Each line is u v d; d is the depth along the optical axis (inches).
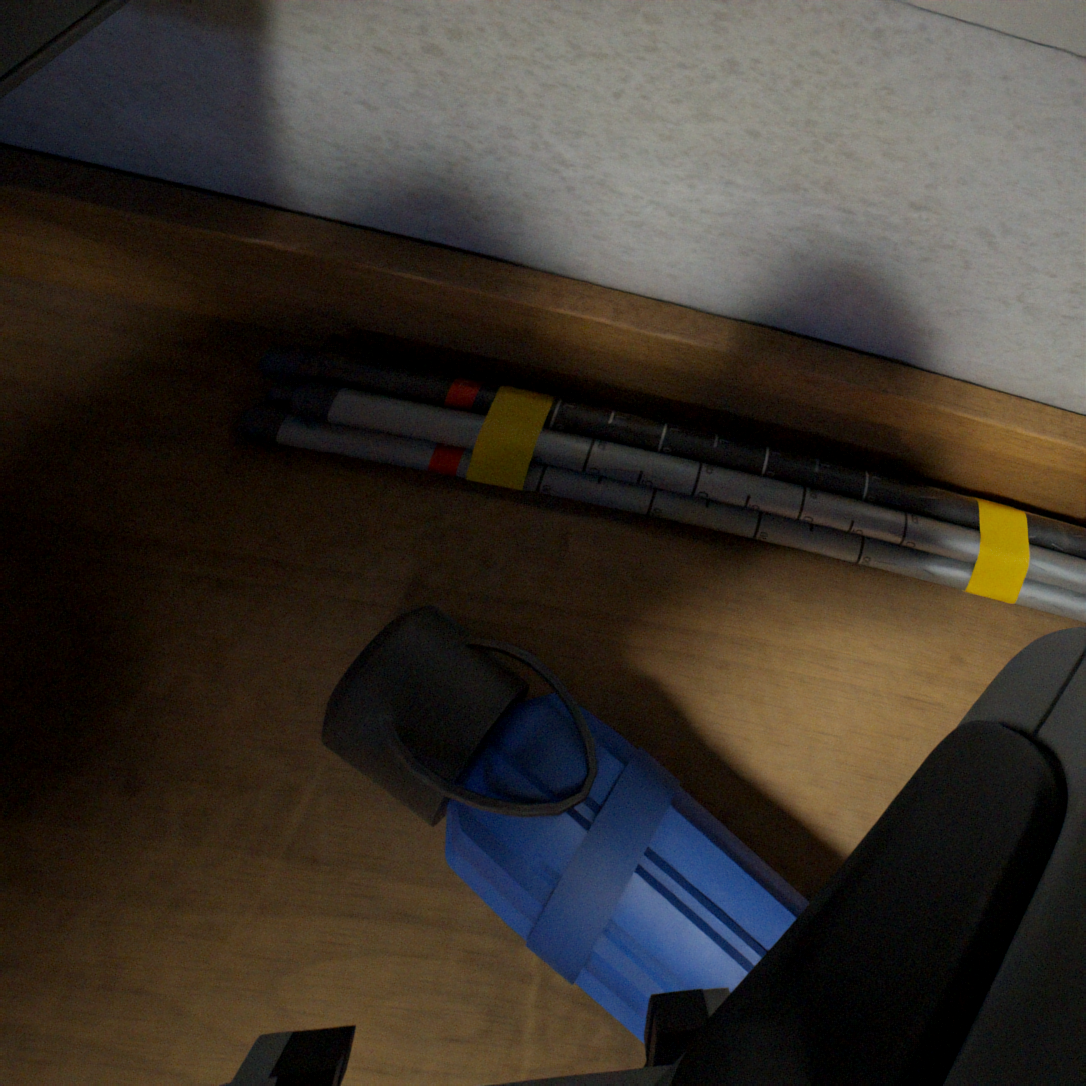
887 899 2.50
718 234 14.86
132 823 12.28
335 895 12.27
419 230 15.67
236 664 13.53
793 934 2.59
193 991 11.51
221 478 15.03
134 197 15.02
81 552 14.00
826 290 15.57
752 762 14.28
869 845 2.70
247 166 14.97
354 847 12.59
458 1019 11.86
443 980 12.03
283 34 12.90
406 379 15.78
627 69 12.58
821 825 14.02
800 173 13.63
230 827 12.45
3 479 14.39
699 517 16.02
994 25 11.20
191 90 13.89
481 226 15.42
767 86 12.49
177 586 13.97
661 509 15.94
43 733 12.65
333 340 16.86
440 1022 11.81
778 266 15.26
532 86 13.03
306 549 14.64
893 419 16.66
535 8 12.03
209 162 15.00
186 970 11.60
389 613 14.34
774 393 16.54
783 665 15.25
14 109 14.61
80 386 15.48
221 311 16.54
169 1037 11.26
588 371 16.74
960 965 2.07
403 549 14.95
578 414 16.12
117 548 14.12
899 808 2.74
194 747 12.87
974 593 16.71
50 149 15.18
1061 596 16.81
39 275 16.26
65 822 12.17
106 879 11.93
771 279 15.54
